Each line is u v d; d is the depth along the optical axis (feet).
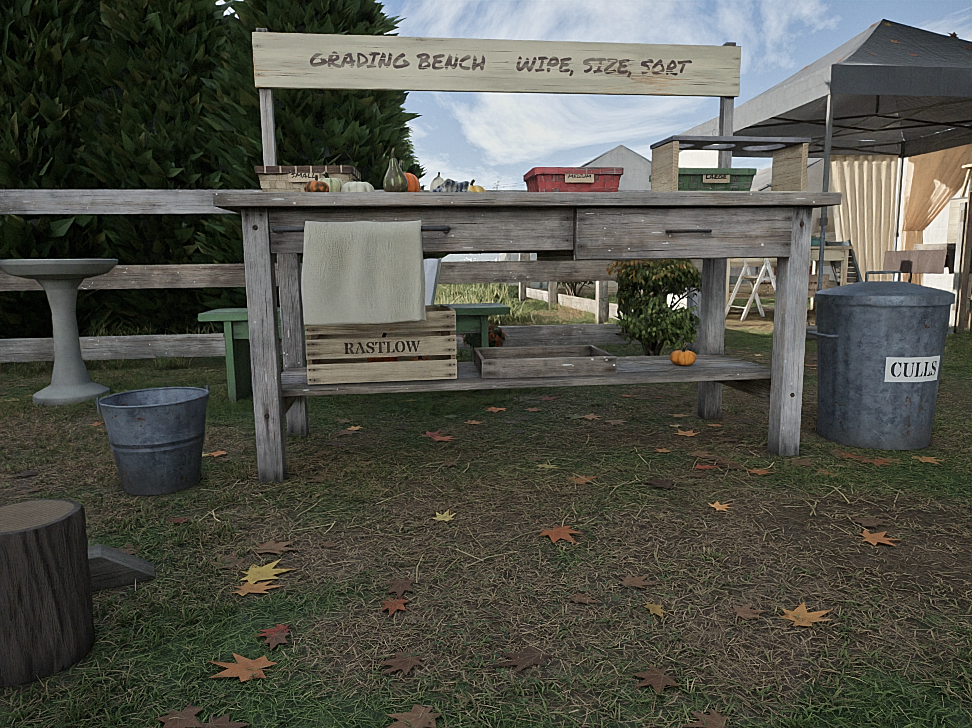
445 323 6.938
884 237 28.028
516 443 7.649
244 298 16.415
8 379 12.667
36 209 12.937
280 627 3.867
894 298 6.978
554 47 8.072
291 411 8.110
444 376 7.015
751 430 8.204
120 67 15.979
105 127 15.889
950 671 3.327
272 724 3.053
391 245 5.919
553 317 24.652
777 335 7.065
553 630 3.806
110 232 16.126
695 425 8.466
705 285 8.674
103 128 16.061
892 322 7.052
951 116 24.387
